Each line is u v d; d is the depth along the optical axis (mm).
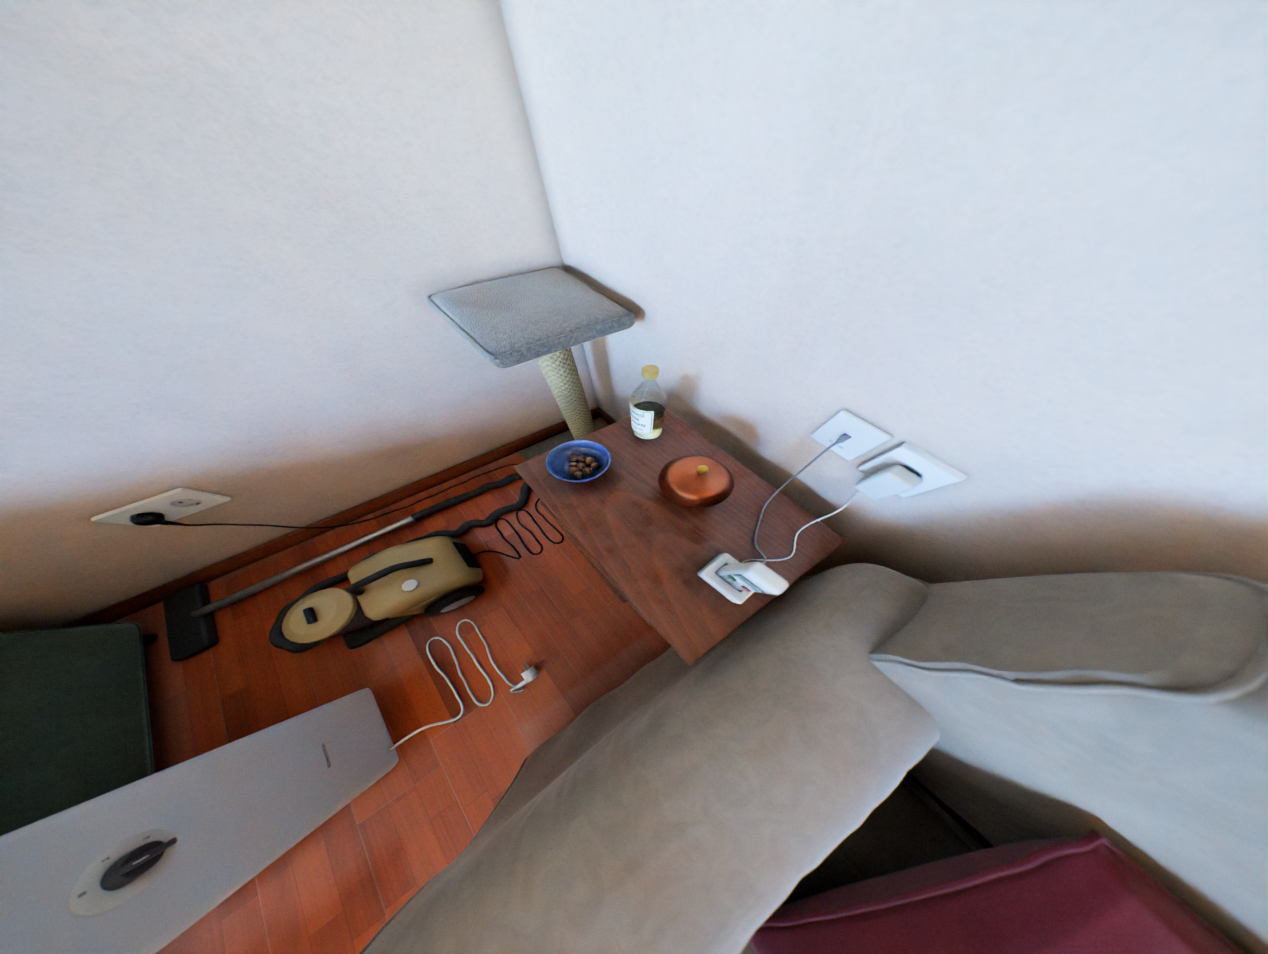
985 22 167
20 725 557
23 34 257
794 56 225
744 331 432
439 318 624
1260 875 177
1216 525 231
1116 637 205
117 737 628
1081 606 240
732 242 356
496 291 559
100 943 295
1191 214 162
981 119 187
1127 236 179
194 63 302
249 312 469
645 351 668
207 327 459
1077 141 171
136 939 309
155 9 275
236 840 400
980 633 273
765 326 401
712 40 251
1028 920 228
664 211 394
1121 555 288
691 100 290
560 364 684
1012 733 246
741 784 290
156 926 321
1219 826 177
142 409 497
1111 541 286
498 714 737
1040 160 183
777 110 251
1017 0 157
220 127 336
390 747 632
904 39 188
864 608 367
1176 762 175
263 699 737
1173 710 169
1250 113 138
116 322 409
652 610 429
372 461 843
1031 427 272
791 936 303
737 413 578
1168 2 135
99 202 335
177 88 307
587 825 294
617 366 830
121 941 303
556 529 997
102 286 380
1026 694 220
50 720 584
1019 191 195
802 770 290
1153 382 208
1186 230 166
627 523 501
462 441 971
